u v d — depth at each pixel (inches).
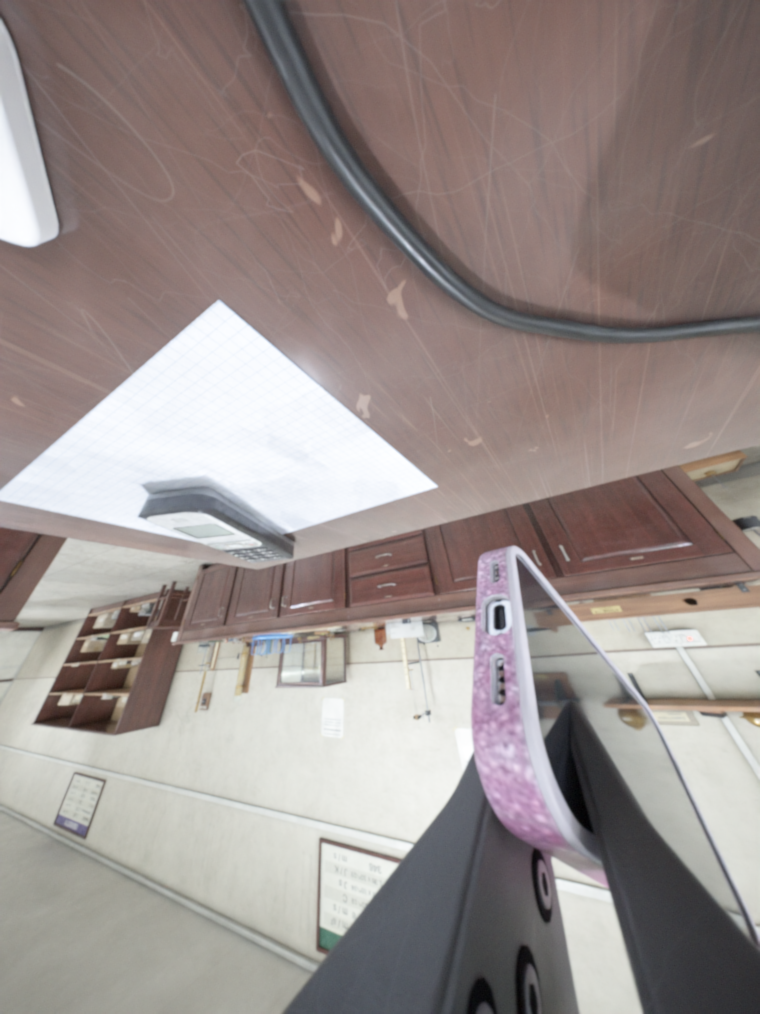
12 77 2.18
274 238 3.27
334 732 87.57
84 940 75.36
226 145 2.65
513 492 9.56
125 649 158.07
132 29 2.13
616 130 2.73
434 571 64.29
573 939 50.53
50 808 133.86
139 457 6.56
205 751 107.14
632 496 51.62
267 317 4.03
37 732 172.23
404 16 2.16
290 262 3.48
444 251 3.48
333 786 80.62
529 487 9.31
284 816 82.49
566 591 50.05
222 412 5.52
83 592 143.45
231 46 2.22
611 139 2.77
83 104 2.40
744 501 67.36
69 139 2.56
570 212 3.24
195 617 98.20
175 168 2.75
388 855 67.82
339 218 3.15
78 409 5.24
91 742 142.60
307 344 4.43
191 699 123.48
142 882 93.21
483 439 6.87
